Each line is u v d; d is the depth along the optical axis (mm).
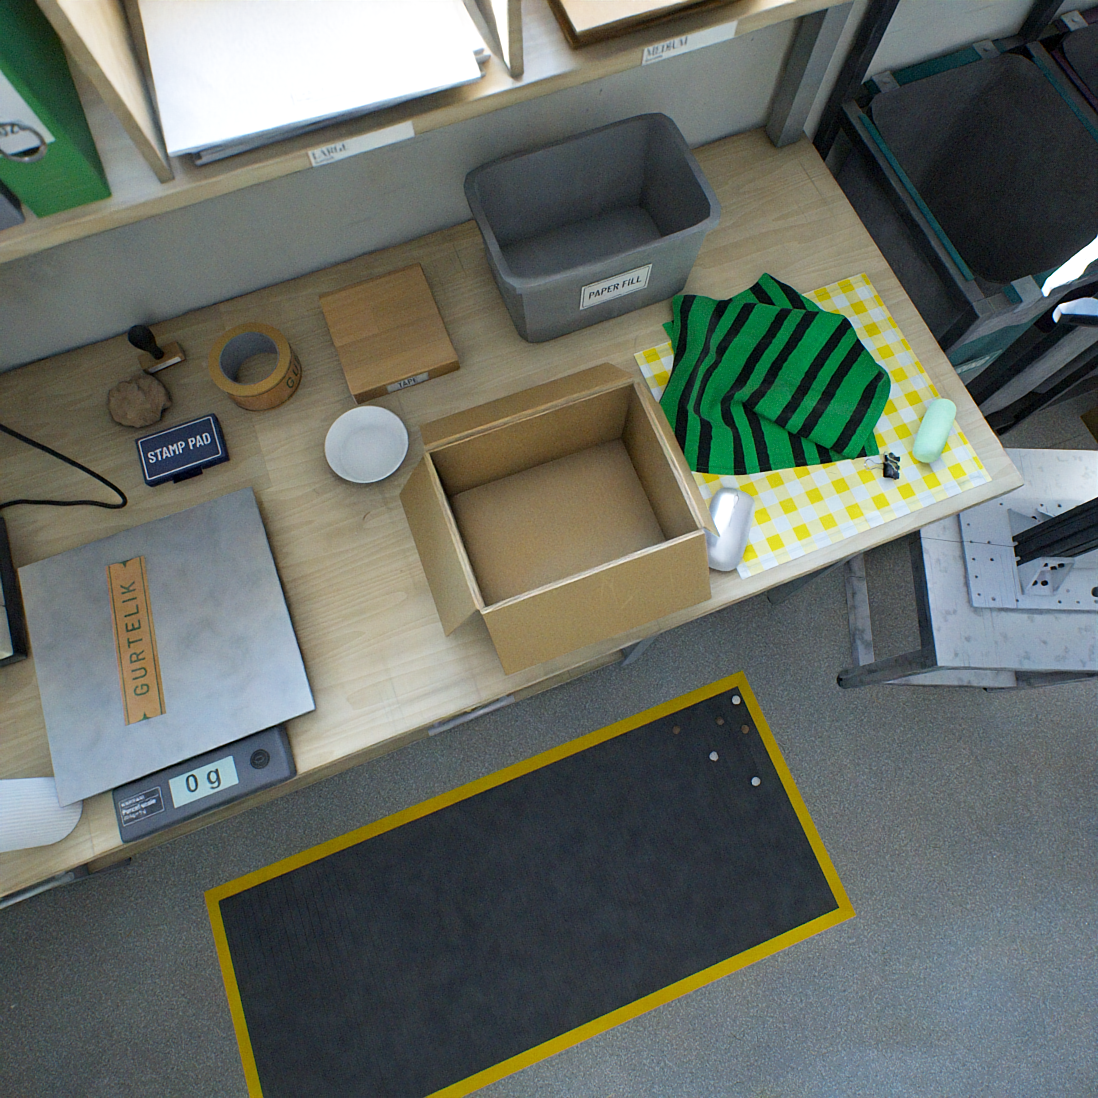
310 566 910
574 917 1598
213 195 568
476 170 904
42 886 888
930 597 1330
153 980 1570
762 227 1057
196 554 867
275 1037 1534
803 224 1059
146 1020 1548
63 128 499
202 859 1641
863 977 1566
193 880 1628
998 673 1618
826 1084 1508
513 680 867
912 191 1046
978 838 1647
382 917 1600
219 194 569
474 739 1715
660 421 824
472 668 871
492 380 986
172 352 980
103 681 823
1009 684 1611
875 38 1002
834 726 1720
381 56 555
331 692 864
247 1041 1532
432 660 874
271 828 1659
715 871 1624
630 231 1050
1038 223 1202
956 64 1116
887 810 1665
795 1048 1528
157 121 568
